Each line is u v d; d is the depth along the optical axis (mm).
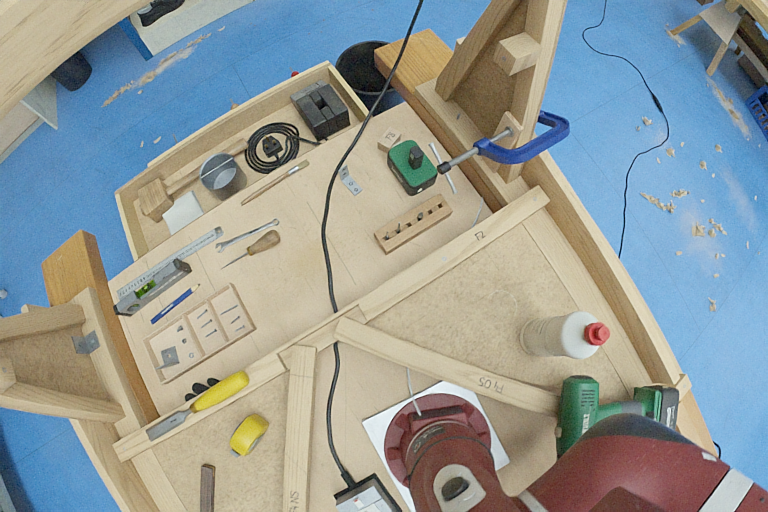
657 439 283
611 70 1627
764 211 1432
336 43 1628
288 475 514
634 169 1466
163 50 1654
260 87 1558
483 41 504
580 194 1426
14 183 1456
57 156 1490
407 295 592
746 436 1115
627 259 1353
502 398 548
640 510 195
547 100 1551
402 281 598
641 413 484
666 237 1380
